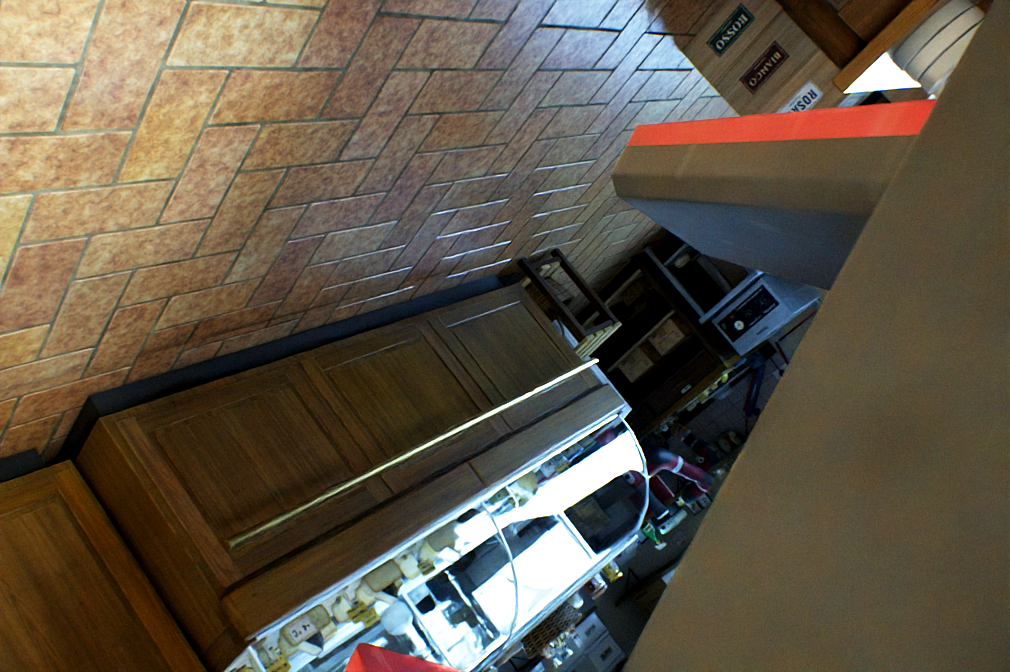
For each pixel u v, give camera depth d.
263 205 2.276
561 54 2.649
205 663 2.439
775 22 3.041
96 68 1.564
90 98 1.611
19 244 1.819
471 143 2.753
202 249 2.265
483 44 2.316
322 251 2.710
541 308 4.129
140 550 2.490
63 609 2.293
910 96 2.868
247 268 2.498
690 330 5.631
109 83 1.610
